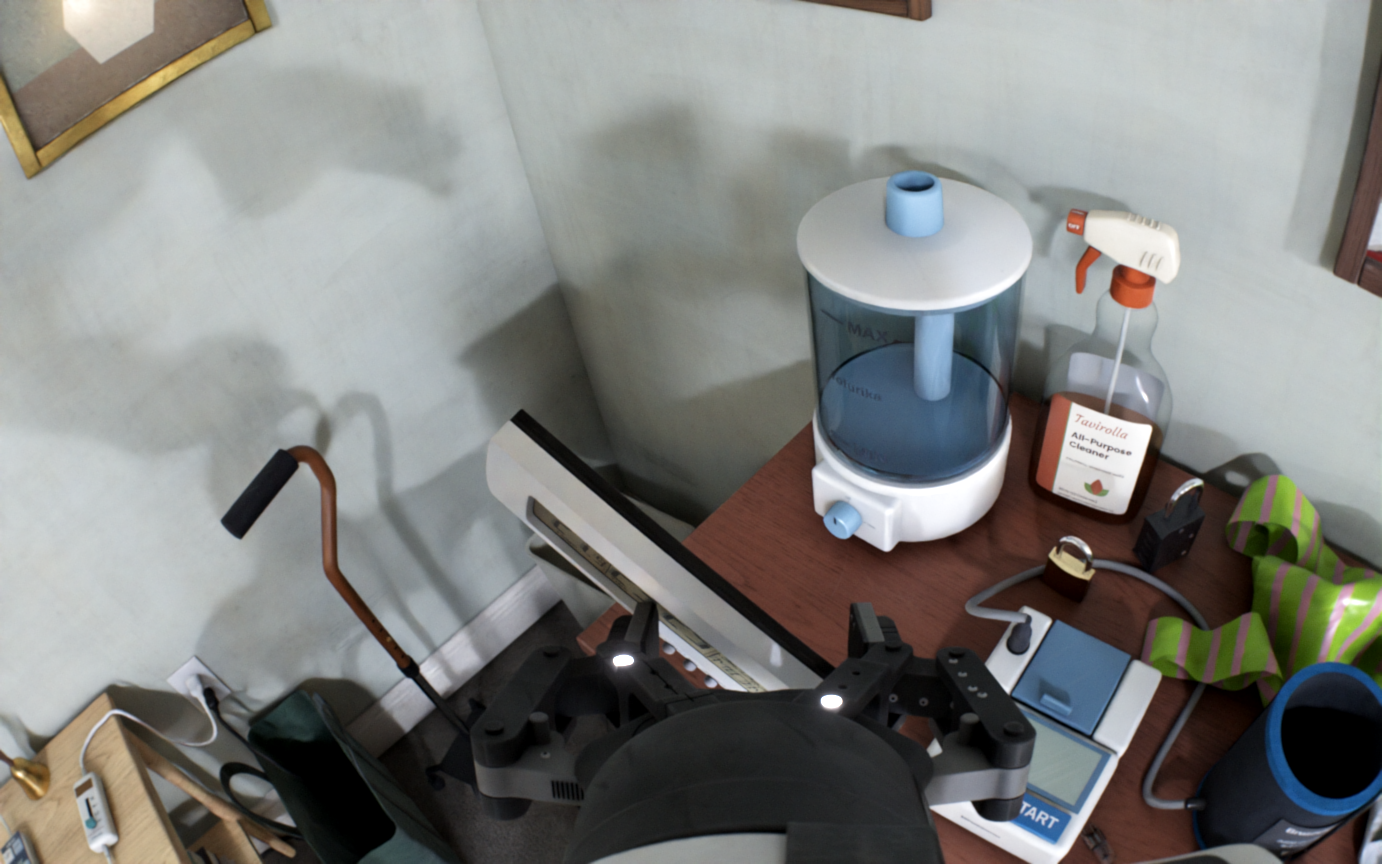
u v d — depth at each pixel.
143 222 0.849
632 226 1.151
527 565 1.654
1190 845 0.449
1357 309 0.482
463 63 1.100
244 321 1.017
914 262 0.530
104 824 0.798
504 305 1.351
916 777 0.153
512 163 1.243
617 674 0.222
